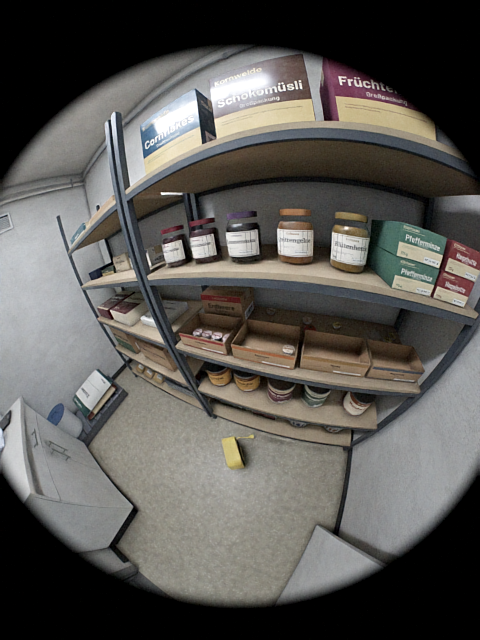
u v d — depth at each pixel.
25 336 0.632
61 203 0.668
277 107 0.158
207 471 0.897
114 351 1.692
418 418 0.337
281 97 0.134
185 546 0.393
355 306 0.730
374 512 0.267
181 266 0.541
